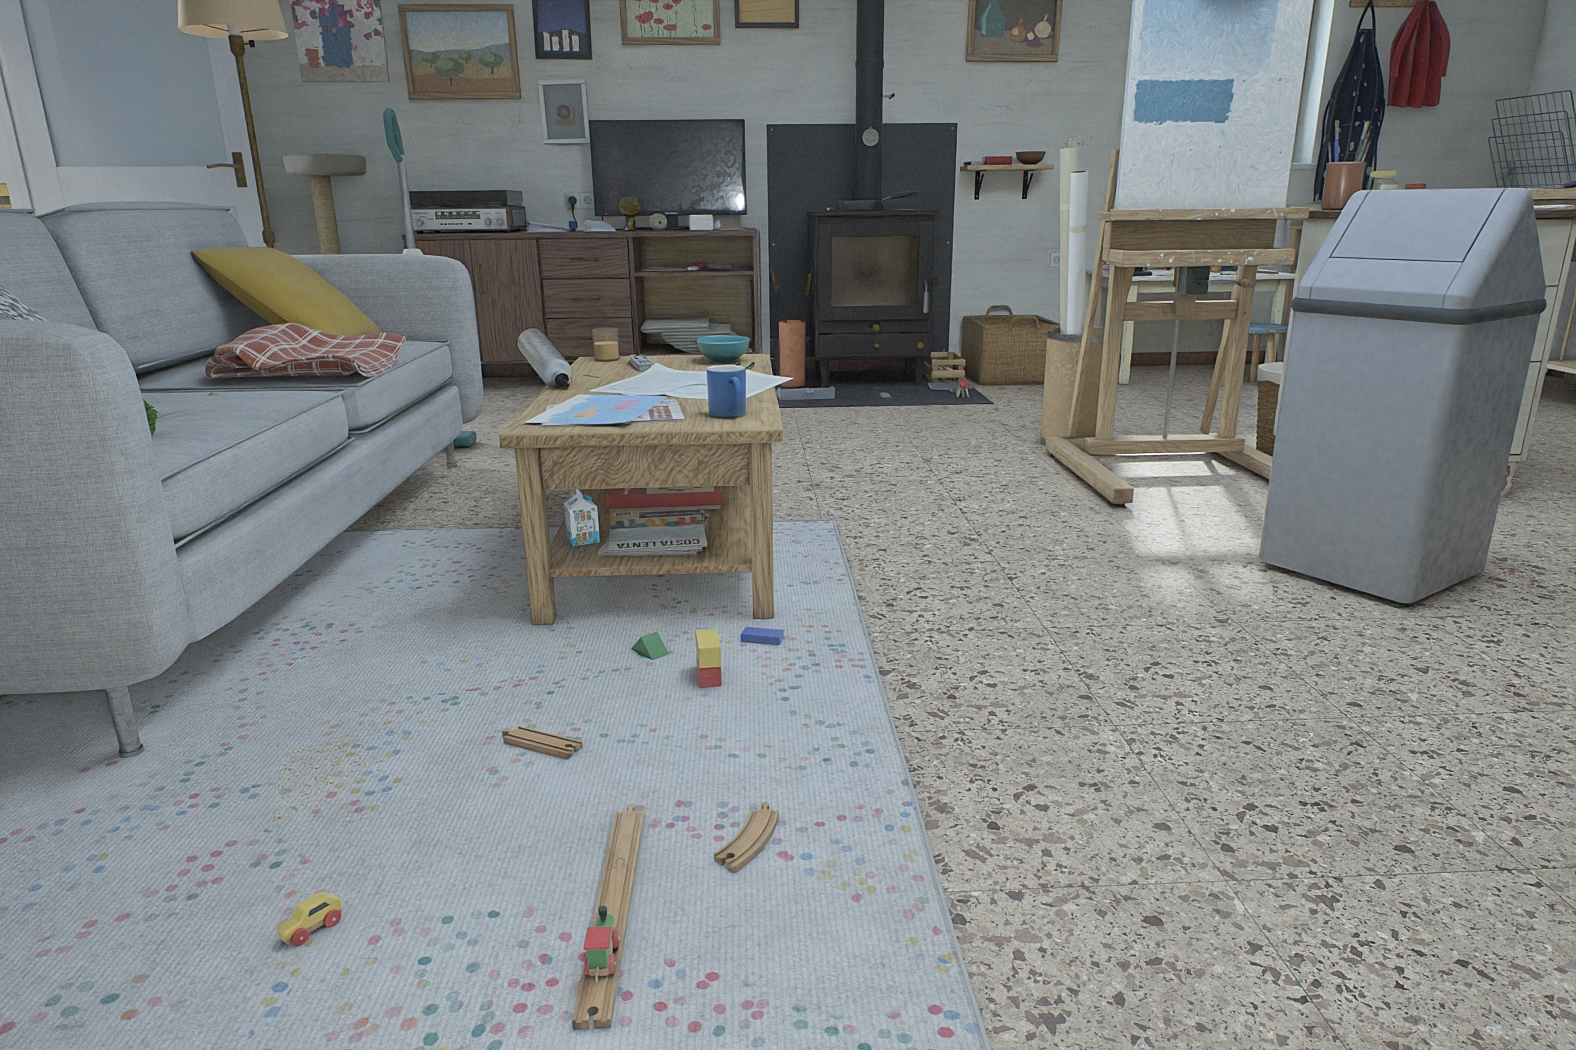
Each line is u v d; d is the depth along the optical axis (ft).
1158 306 9.969
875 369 16.956
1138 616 6.838
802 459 11.129
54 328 4.454
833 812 4.642
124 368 4.617
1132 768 5.010
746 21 15.172
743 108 15.601
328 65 15.084
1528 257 6.542
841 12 15.245
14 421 4.427
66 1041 3.407
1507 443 7.107
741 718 5.499
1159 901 4.059
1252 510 9.137
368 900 4.085
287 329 8.485
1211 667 6.082
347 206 15.775
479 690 5.849
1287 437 7.354
